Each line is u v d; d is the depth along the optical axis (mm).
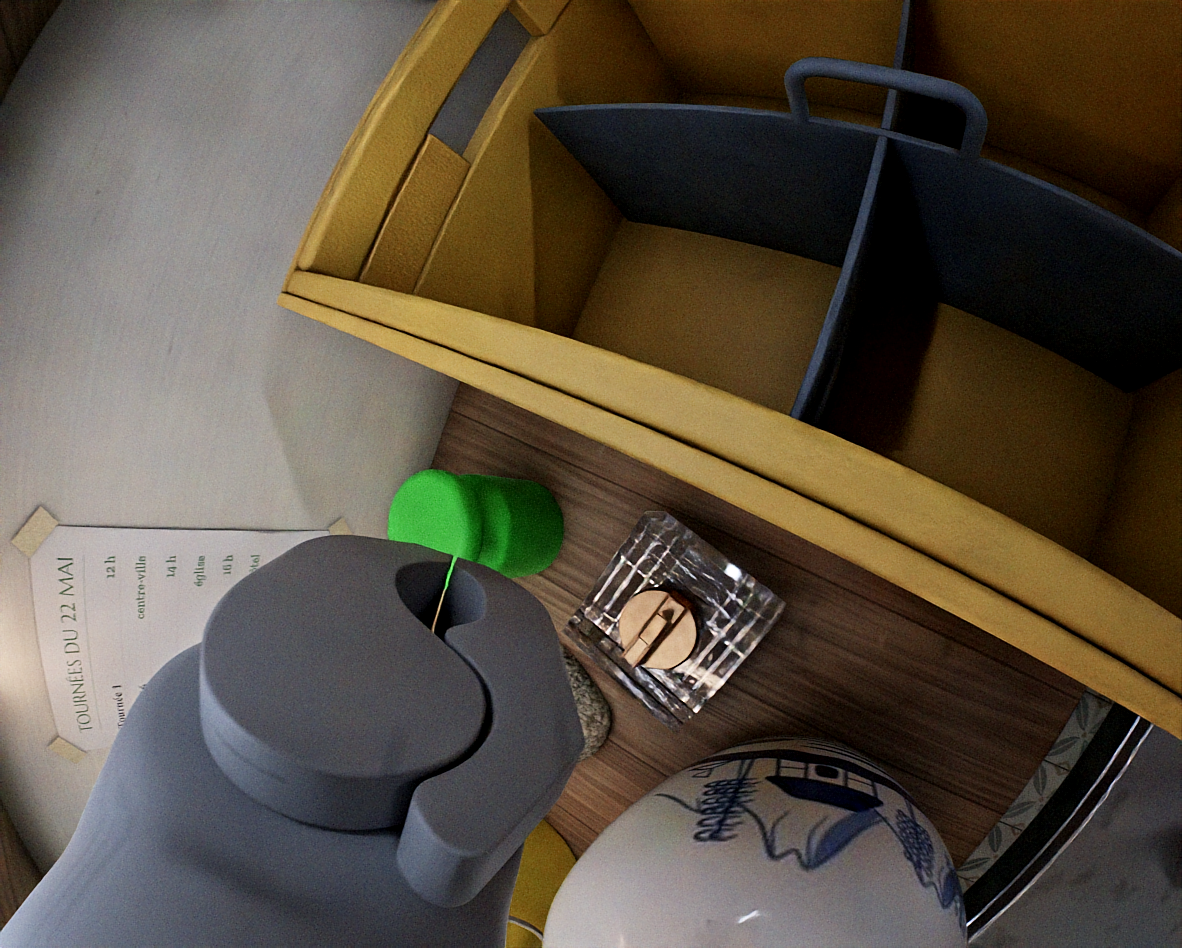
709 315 291
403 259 209
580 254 310
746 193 219
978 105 84
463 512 264
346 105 226
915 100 192
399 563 108
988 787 178
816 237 228
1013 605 52
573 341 99
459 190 215
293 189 230
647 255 317
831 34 179
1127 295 98
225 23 139
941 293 205
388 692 58
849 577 247
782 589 268
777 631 266
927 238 169
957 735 197
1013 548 53
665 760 294
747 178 204
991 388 198
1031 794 635
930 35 137
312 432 316
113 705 224
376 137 166
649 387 88
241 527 292
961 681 202
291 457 309
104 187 140
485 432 397
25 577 161
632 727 310
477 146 212
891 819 126
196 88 151
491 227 241
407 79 159
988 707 190
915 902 89
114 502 207
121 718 231
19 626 159
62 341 154
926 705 212
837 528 69
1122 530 131
